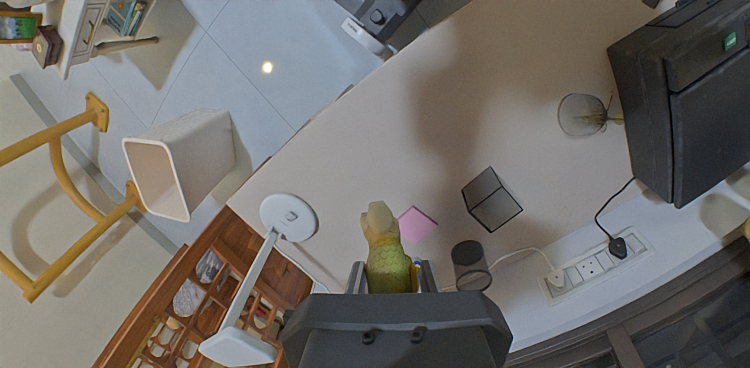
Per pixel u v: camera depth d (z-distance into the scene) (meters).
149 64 1.117
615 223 0.495
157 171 1.055
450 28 0.365
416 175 0.515
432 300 0.125
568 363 0.429
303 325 0.113
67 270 1.135
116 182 1.626
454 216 0.561
